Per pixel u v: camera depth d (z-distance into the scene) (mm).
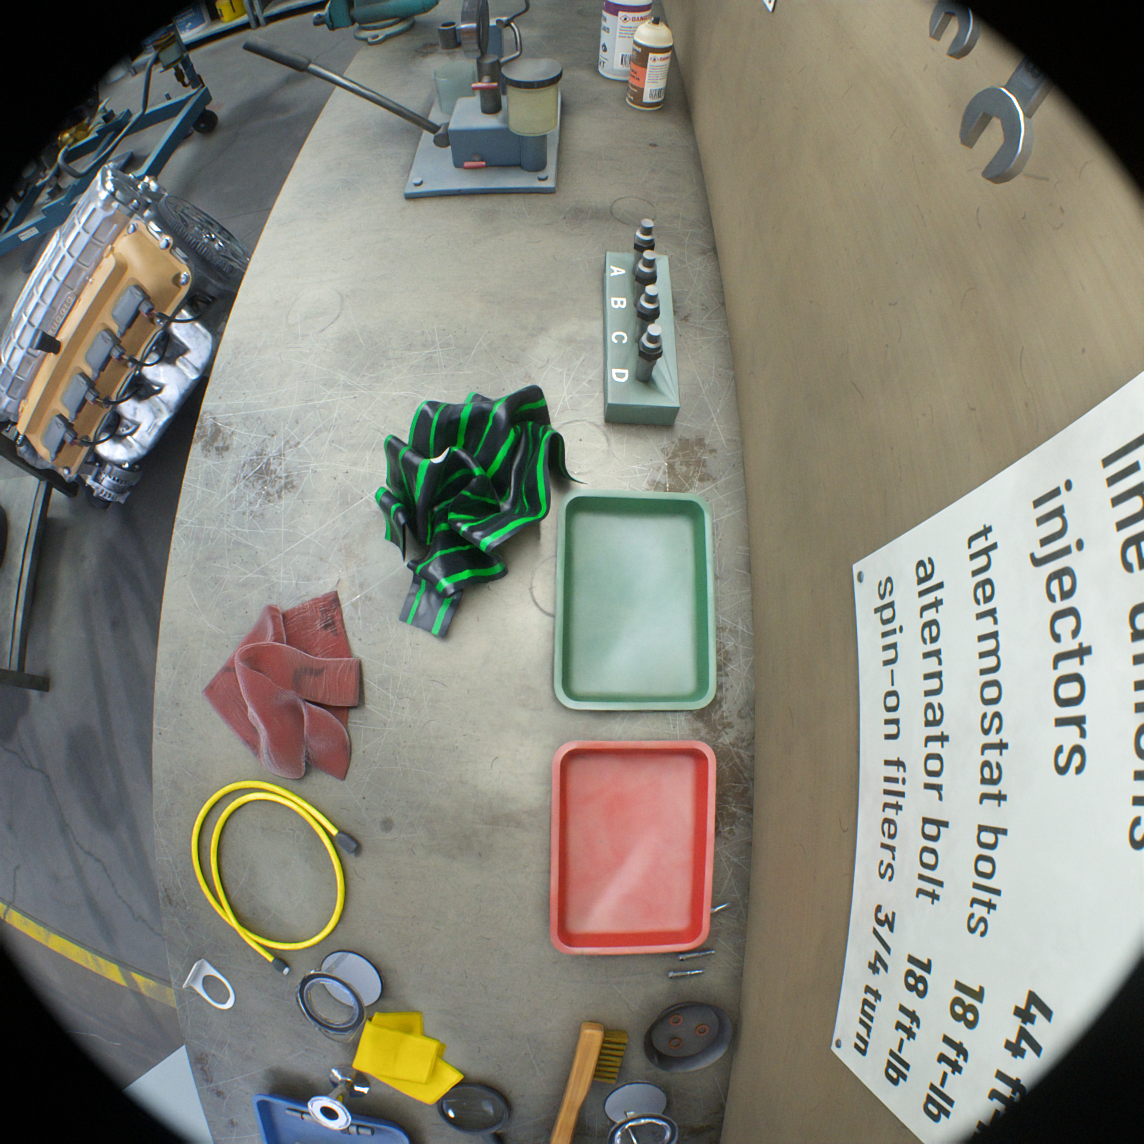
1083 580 176
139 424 1287
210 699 601
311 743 574
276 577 638
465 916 561
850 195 356
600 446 684
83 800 1372
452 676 621
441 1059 515
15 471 1625
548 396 698
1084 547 175
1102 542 164
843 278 392
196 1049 486
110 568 1554
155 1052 1165
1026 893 181
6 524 1380
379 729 605
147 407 1270
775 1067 405
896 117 267
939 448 291
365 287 733
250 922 543
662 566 651
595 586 644
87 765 1402
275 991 523
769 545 593
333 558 645
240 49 2351
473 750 604
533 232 761
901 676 325
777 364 556
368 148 811
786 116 445
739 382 692
